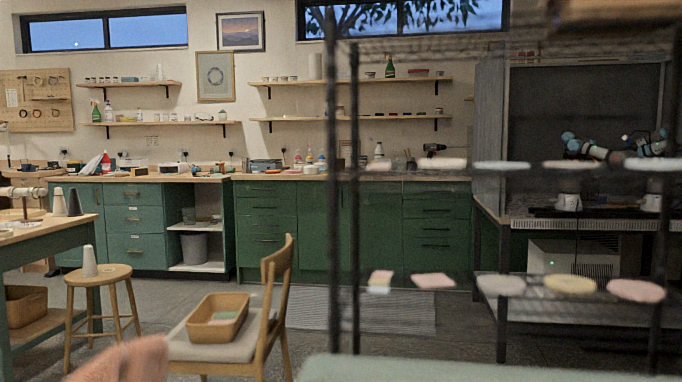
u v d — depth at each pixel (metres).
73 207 2.746
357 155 1.408
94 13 4.442
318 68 3.914
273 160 3.916
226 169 4.151
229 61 4.180
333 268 1.059
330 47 0.995
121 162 4.249
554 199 2.411
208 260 4.178
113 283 2.435
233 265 4.010
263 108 4.201
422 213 3.509
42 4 4.421
